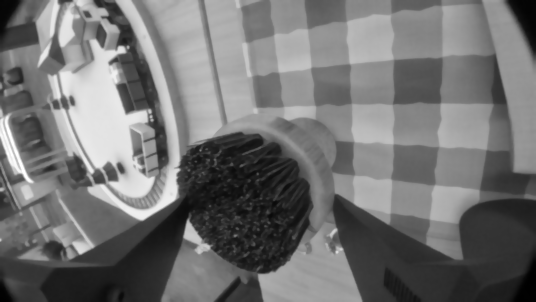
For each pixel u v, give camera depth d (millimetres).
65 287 51
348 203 112
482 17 104
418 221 160
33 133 4218
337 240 206
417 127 141
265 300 303
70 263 63
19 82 4095
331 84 162
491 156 123
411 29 125
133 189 616
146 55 394
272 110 195
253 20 176
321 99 169
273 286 282
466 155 131
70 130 765
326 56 157
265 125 112
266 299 301
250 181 97
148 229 89
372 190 172
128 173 599
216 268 2149
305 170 108
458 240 148
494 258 55
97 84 534
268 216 99
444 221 150
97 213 1700
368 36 139
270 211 96
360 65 147
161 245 96
